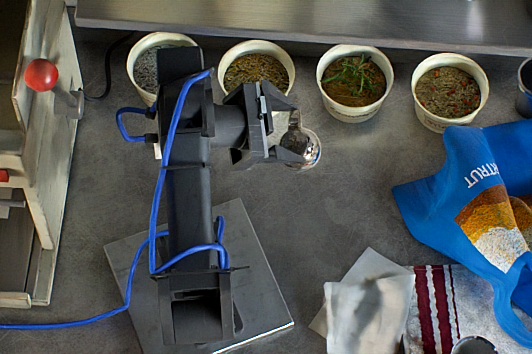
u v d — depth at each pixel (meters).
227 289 1.641
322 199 2.145
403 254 2.106
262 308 2.048
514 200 2.098
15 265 2.046
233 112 1.821
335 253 2.106
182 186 1.683
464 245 2.051
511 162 2.173
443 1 1.746
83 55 2.257
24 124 1.778
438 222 2.080
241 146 1.838
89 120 2.204
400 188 2.151
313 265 2.097
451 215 2.066
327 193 2.150
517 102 2.194
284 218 2.131
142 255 2.084
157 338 2.026
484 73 2.168
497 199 2.040
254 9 1.739
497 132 2.191
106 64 2.240
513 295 2.068
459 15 1.737
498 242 2.011
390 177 2.163
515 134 2.180
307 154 1.926
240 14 1.735
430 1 1.746
